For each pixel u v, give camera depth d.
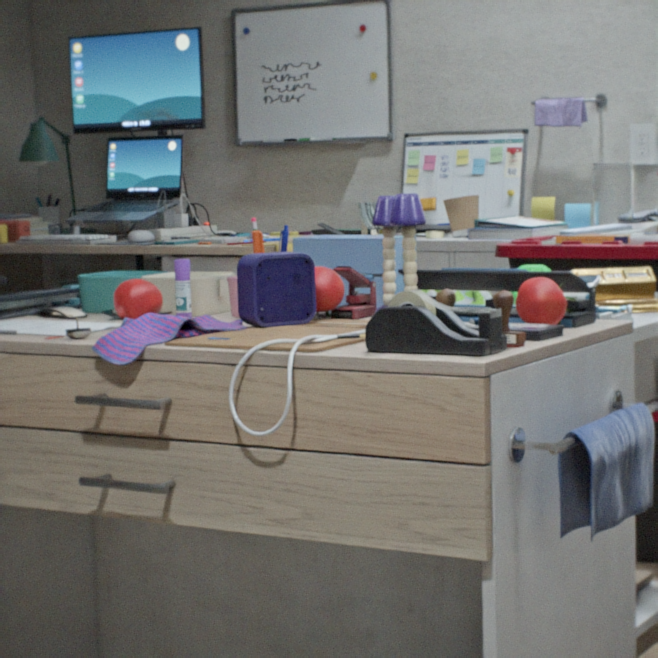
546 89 4.719
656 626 2.371
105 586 2.535
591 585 1.939
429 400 1.699
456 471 1.692
